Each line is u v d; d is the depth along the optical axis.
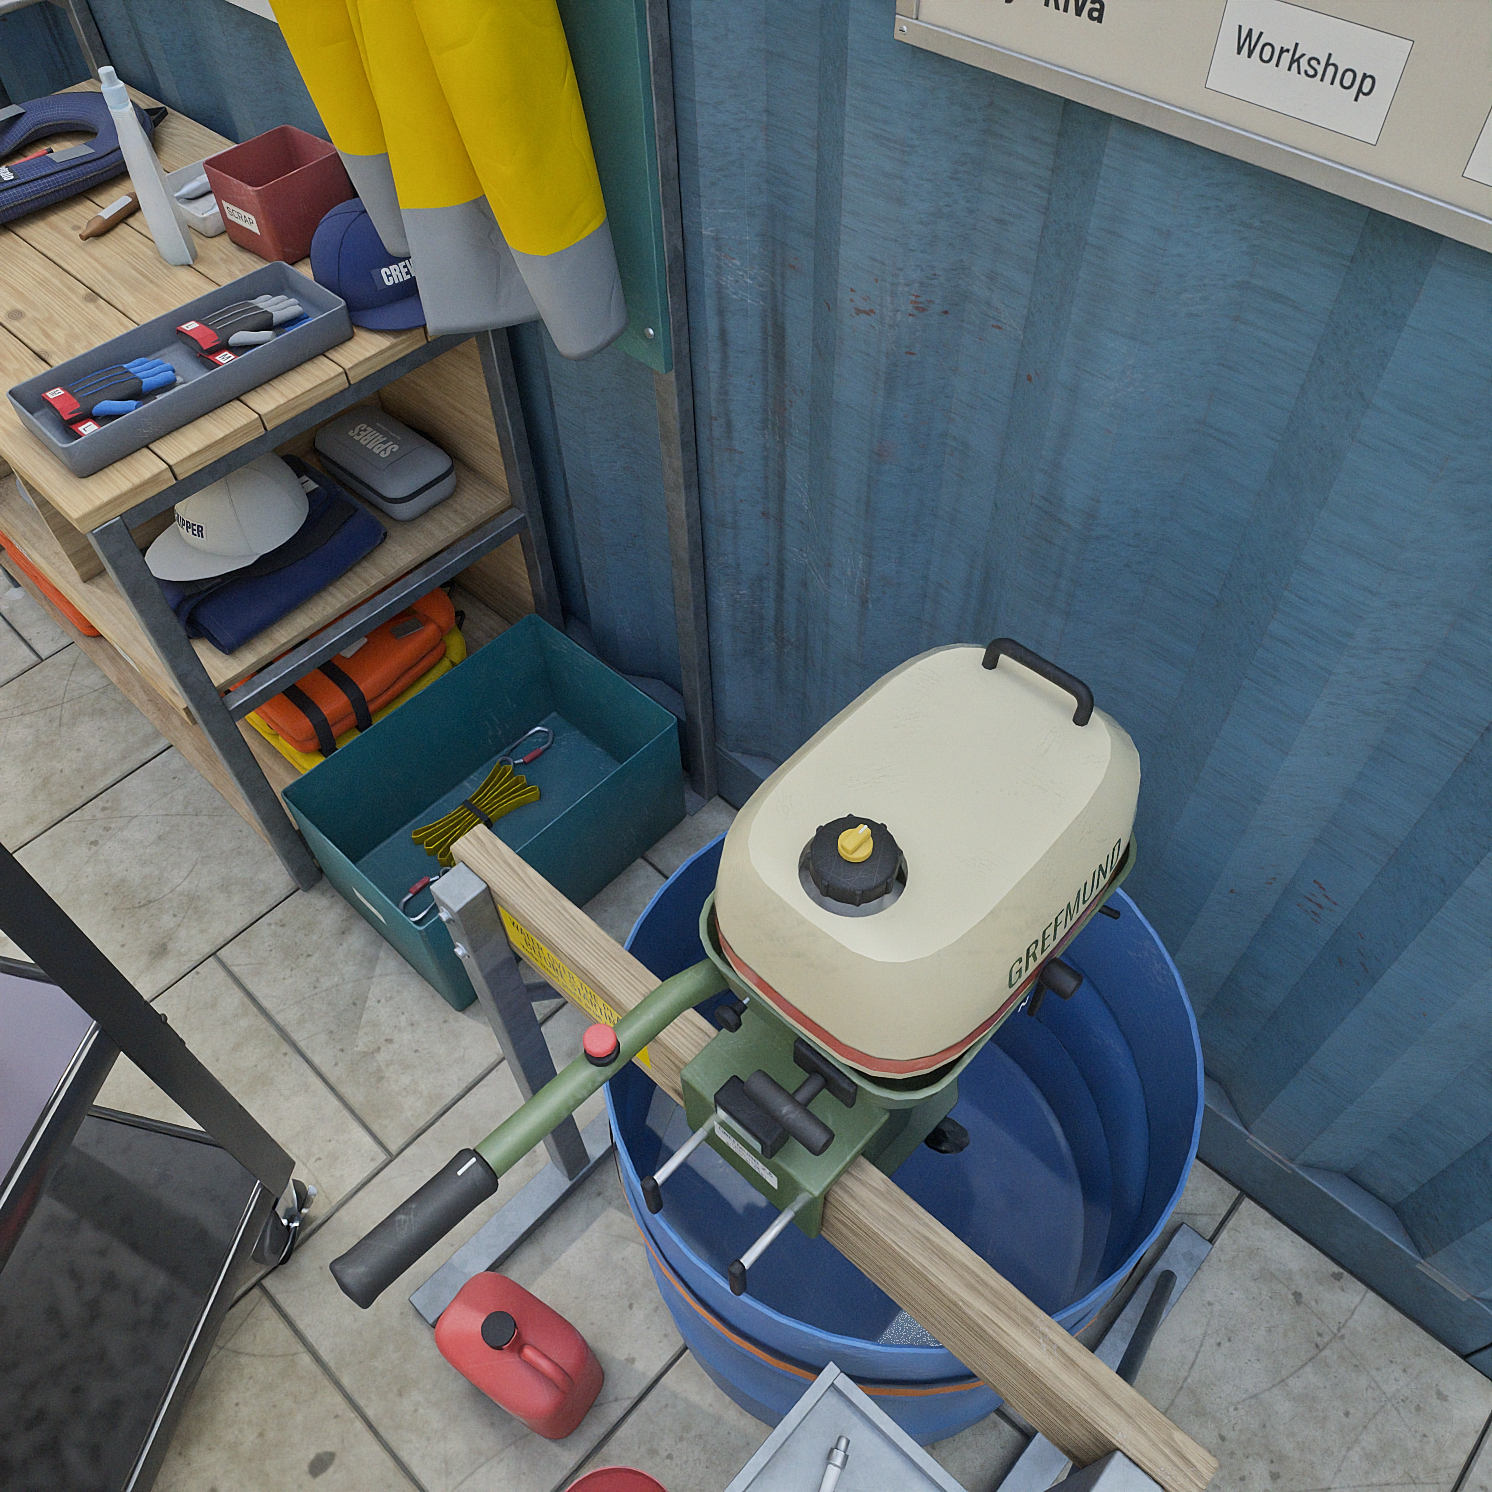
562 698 2.190
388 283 1.558
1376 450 0.899
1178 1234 1.625
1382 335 0.851
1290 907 1.328
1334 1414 1.507
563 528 2.027
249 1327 1.597
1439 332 0.814
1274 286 0.915
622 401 1.653
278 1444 1.508
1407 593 0.967
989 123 1.003
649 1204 1.008
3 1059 1.133
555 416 1.754
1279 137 0.799
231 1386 1.551
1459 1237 1.407
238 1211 1.504
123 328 1.592
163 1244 1.479
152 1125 1.569
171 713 2.146
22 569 2.362
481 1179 0.782
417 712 1.963
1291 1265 1.624
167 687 1.693
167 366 1.480
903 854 0.782
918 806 0.805
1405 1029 1.259
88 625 2.227
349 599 1.797
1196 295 0.946
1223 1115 1.612
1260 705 1.135
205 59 1.912
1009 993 0.811
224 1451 1.503
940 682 0.874
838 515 1.418
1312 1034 1.389
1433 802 1.101
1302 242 0.879
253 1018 1.882
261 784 1.809
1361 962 1.266
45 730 2.257
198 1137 1.558
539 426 1.872
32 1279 1.452
